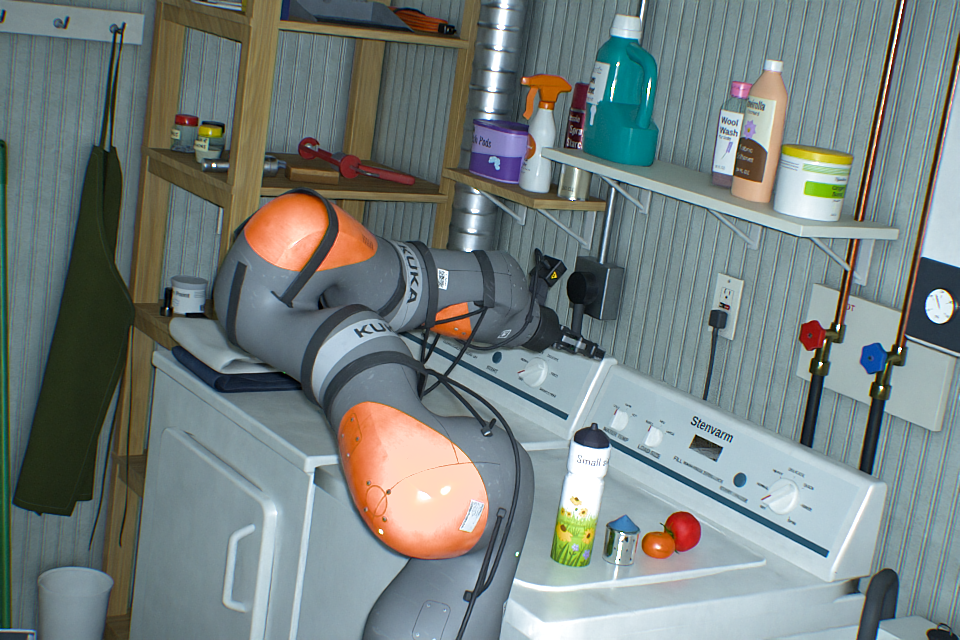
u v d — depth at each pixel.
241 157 3.419
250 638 3.019
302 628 2.878
